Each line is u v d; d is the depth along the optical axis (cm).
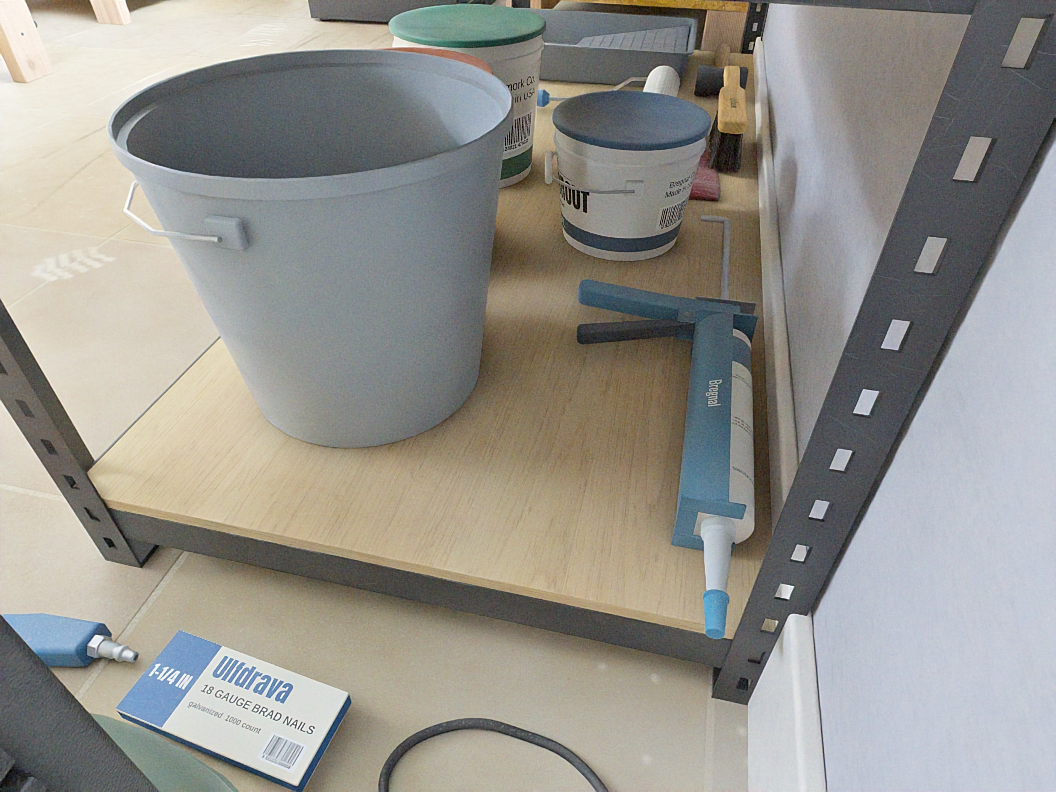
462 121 59.0
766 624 45.8
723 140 102.6
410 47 80.2
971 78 22.6
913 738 26.5
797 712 38.0
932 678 25.8
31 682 13.5
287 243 42.6
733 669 48.0
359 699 50.8
